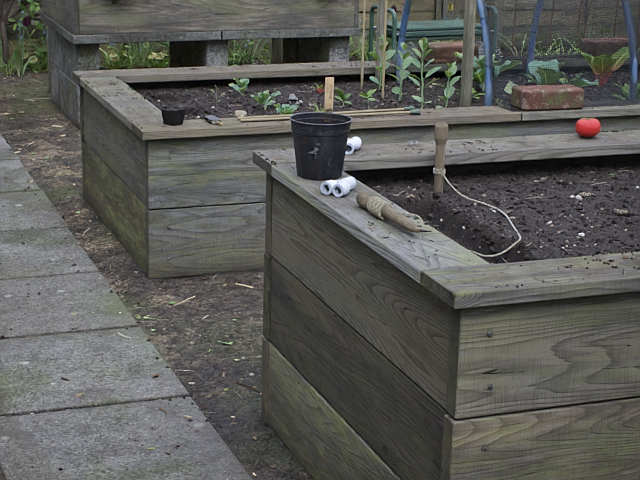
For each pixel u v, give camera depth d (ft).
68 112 21.678
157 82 17.097
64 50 21.627
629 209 10.210
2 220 16.293
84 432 10.815
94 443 10.630
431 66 18.005
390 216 8.754
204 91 17.001
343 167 10.446
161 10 20.808
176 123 14.117
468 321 7.713
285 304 10.453
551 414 8.052
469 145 10.980
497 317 7.768
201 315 13.328
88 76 16.608
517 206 10.122
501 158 10.866
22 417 11.054
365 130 14.718
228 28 21.219
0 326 12.976
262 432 10.878
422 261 8.091
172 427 10.945
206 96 16.687
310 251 9.863
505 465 8.039
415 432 8.393
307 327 10.039
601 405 8.153
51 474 10.112
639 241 9.433
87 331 12.959
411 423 8.439
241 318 13.326
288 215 10.242
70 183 17.935
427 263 8.057
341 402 9.513
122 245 15.432
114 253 15.158
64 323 13.089
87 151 16.845
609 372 8.118
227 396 11.516
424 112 15.064
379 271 8.728
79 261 14.913
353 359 9.249
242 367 12.121
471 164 11.042
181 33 20.967
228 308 13.559
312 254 9.830
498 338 7.806
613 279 7.868
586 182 10.891
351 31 21.850
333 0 21.655
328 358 9.685
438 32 22.567
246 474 10.192
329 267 9.537
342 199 9.353
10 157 19.241
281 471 10.256
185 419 11.096
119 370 12.024
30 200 17.151
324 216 9.555
